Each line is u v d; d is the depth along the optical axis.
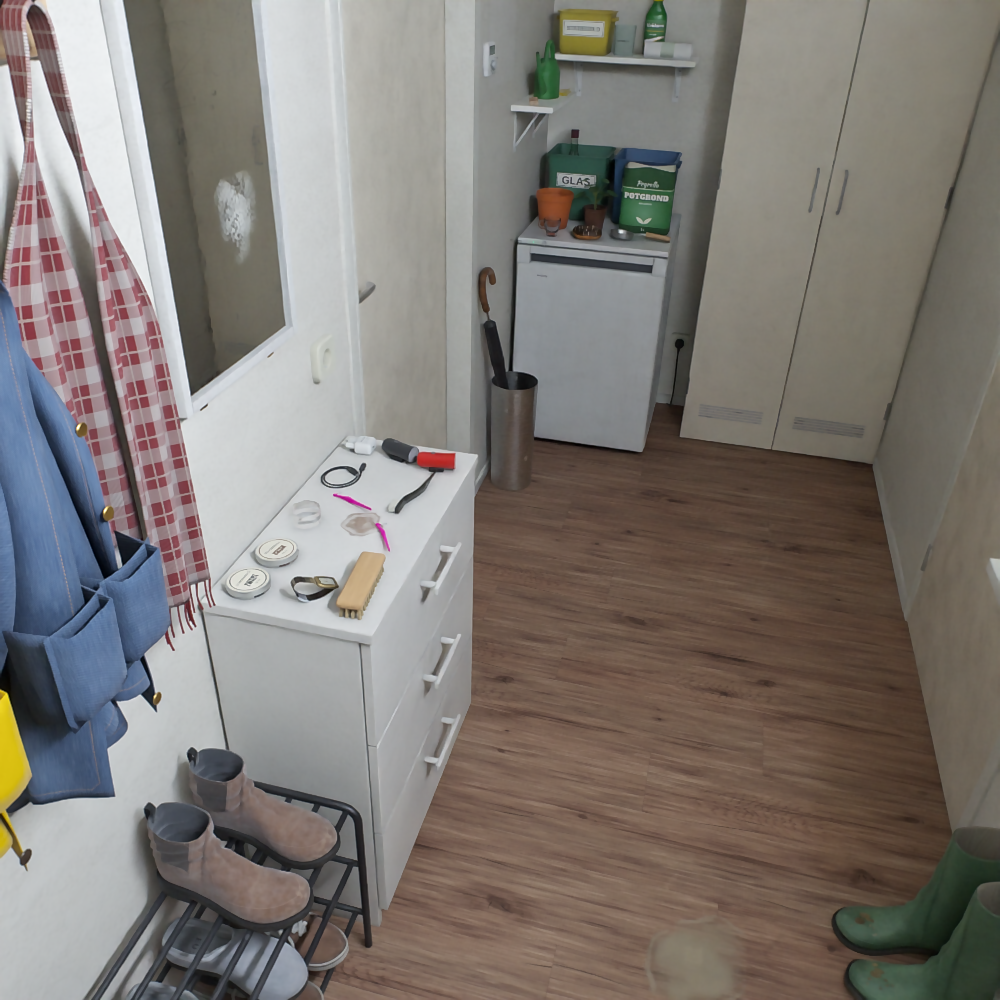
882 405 3.451
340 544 1.618
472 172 2.624
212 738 1.606
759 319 3.402
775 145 3.082
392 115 2.181
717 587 2.866
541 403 3.543
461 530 1.906
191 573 1.350
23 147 0.967
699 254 3.674
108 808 1.321
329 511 1.712
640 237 3.270
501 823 2.065
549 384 3.491
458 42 2.452
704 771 2.214
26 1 0.870
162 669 1.406
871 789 2.180
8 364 0.826
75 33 1.014
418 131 2.375
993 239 2.496
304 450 1.796
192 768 1.469
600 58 3.216
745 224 3.239
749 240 3.264
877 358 3.364
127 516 1.191
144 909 1.468
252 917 1.370
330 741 1.570
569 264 3.251
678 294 3.781
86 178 0.984
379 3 2.003
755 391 3.552
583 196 3.400
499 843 2.018
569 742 2.284
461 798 2.123
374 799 1.626
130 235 1.164
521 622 2.689
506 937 1.826
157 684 1.399
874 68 2.892
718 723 2.355
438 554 1.750
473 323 2.898
